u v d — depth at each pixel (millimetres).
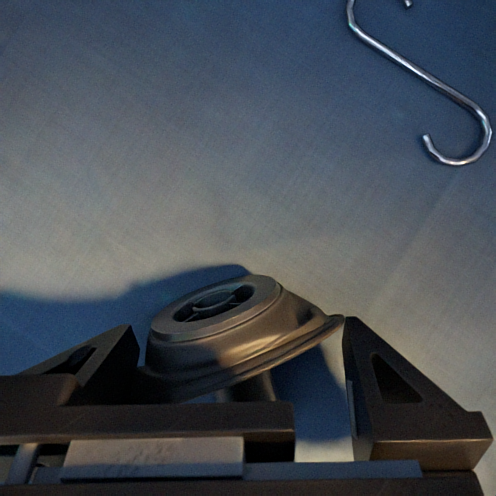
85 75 186
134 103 185
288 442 97
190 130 183
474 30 180
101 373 125
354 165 180
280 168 181
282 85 182
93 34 187
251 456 102
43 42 187
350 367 144
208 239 181
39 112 186
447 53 180
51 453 103
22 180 185
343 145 180
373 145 180
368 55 181
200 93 184
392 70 181
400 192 179
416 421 118
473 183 178
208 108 183
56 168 185
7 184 186
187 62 184
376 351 137
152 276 181
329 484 84
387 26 182
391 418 119
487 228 177
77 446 96
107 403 129
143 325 181
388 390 139
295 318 139
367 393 125
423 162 179
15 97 187
